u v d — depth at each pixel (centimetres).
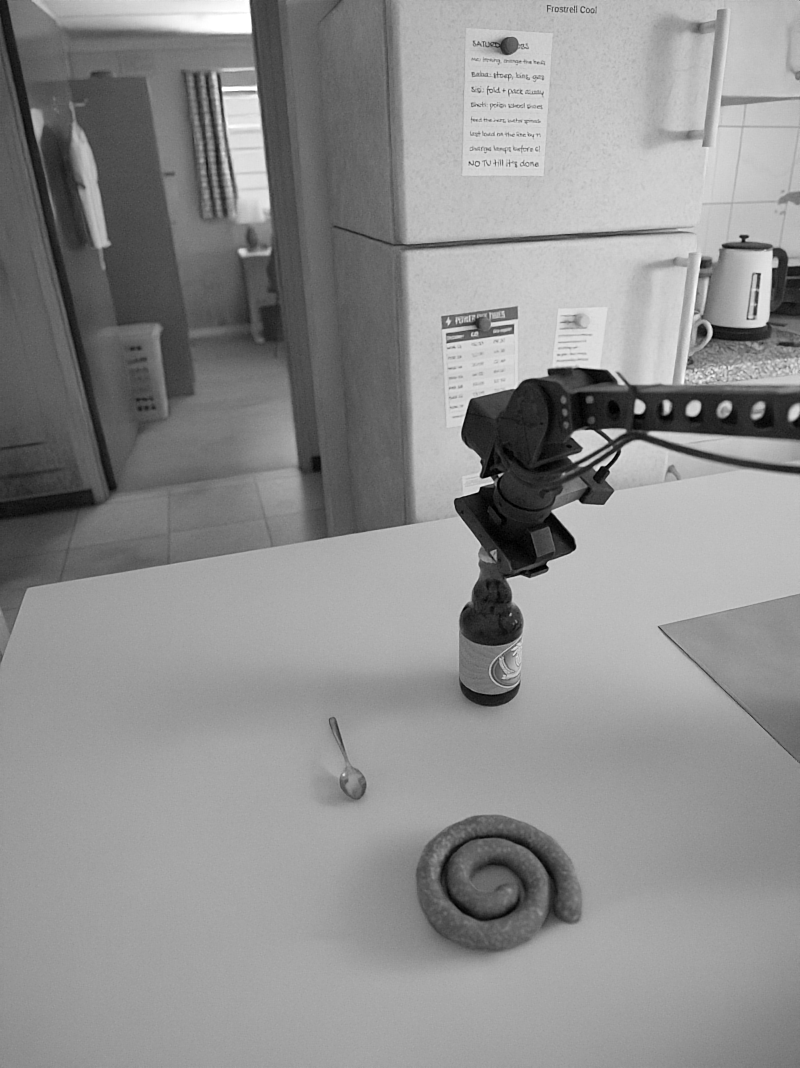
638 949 58.9
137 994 57.0
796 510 129.5
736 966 57.1
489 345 129.7
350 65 129.3
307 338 315.5
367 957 59.4
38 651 100.0
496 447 69.0
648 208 126.4
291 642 99.9
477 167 115.1
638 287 132.9
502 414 68.7
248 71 547.4
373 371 152.4
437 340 126.5
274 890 65.4
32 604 111.1
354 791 75.3
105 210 407.3
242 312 628.5
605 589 108.7
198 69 529.8
